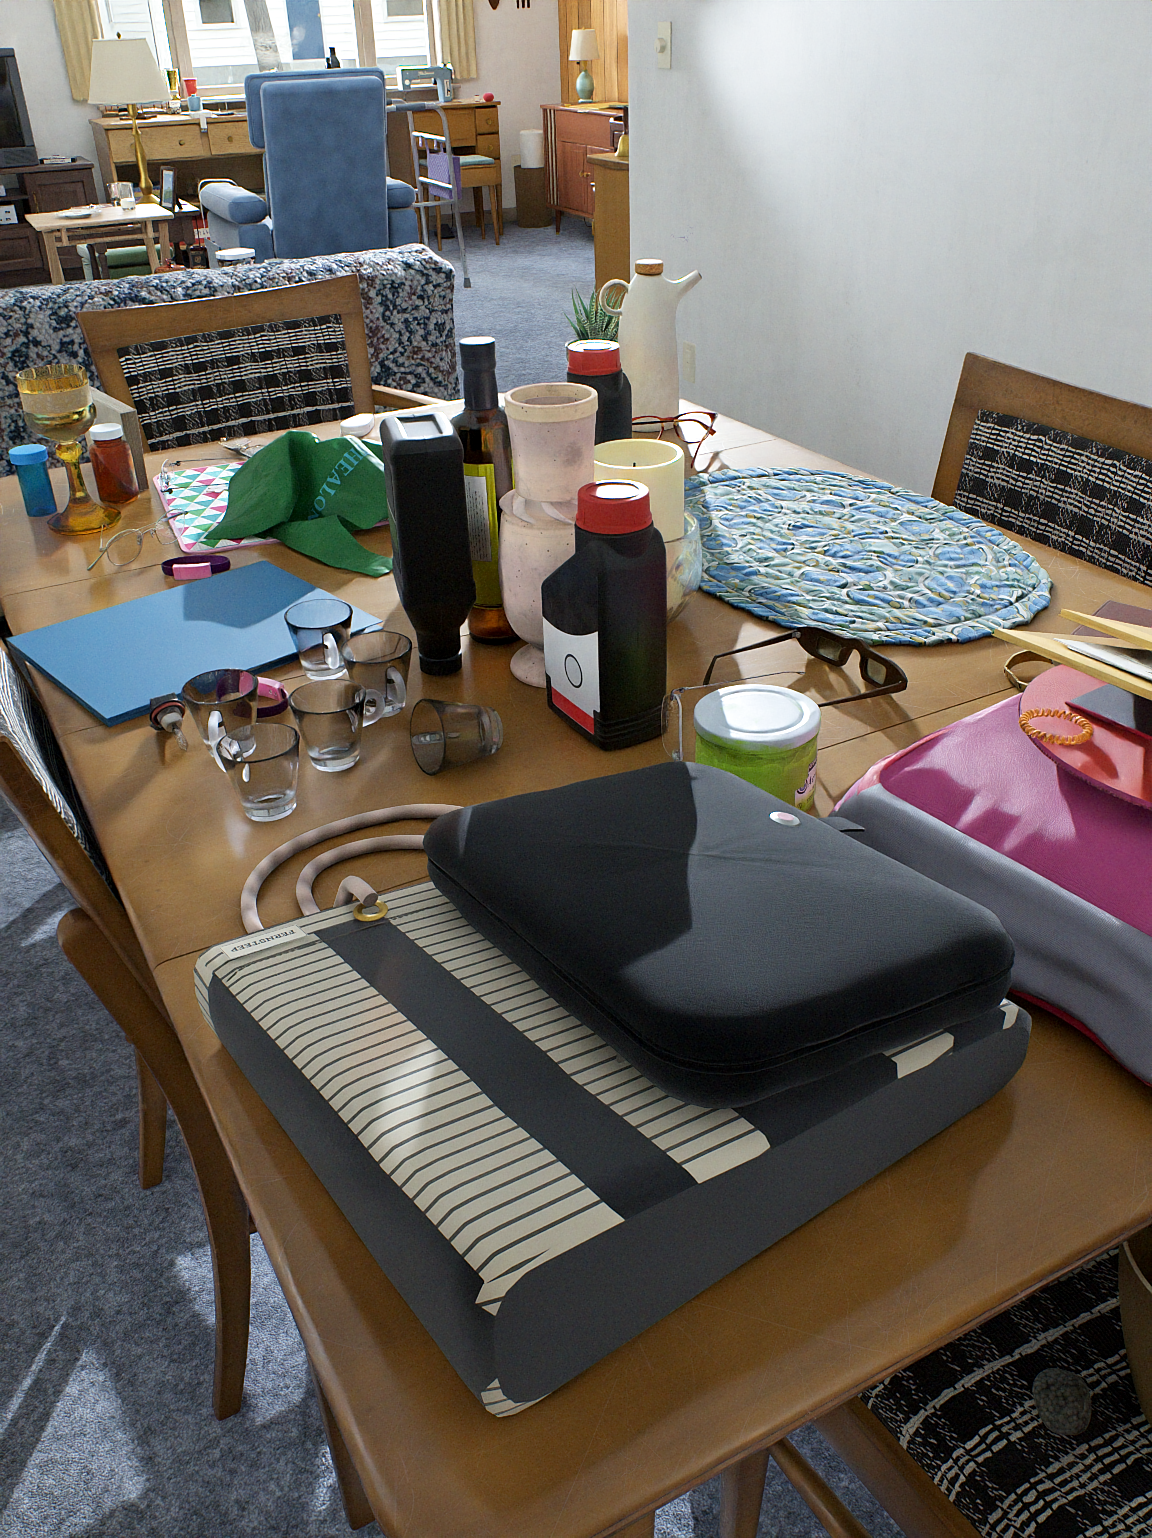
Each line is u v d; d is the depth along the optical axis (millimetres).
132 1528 1303
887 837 894
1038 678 975
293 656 1296
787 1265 661
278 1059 697
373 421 1996
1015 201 2623
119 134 7160
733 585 1406
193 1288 1546
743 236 3499
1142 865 806
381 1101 643
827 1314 636
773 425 3591
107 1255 1591
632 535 1025
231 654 1285
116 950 1079
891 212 2957
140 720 1191
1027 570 1419
